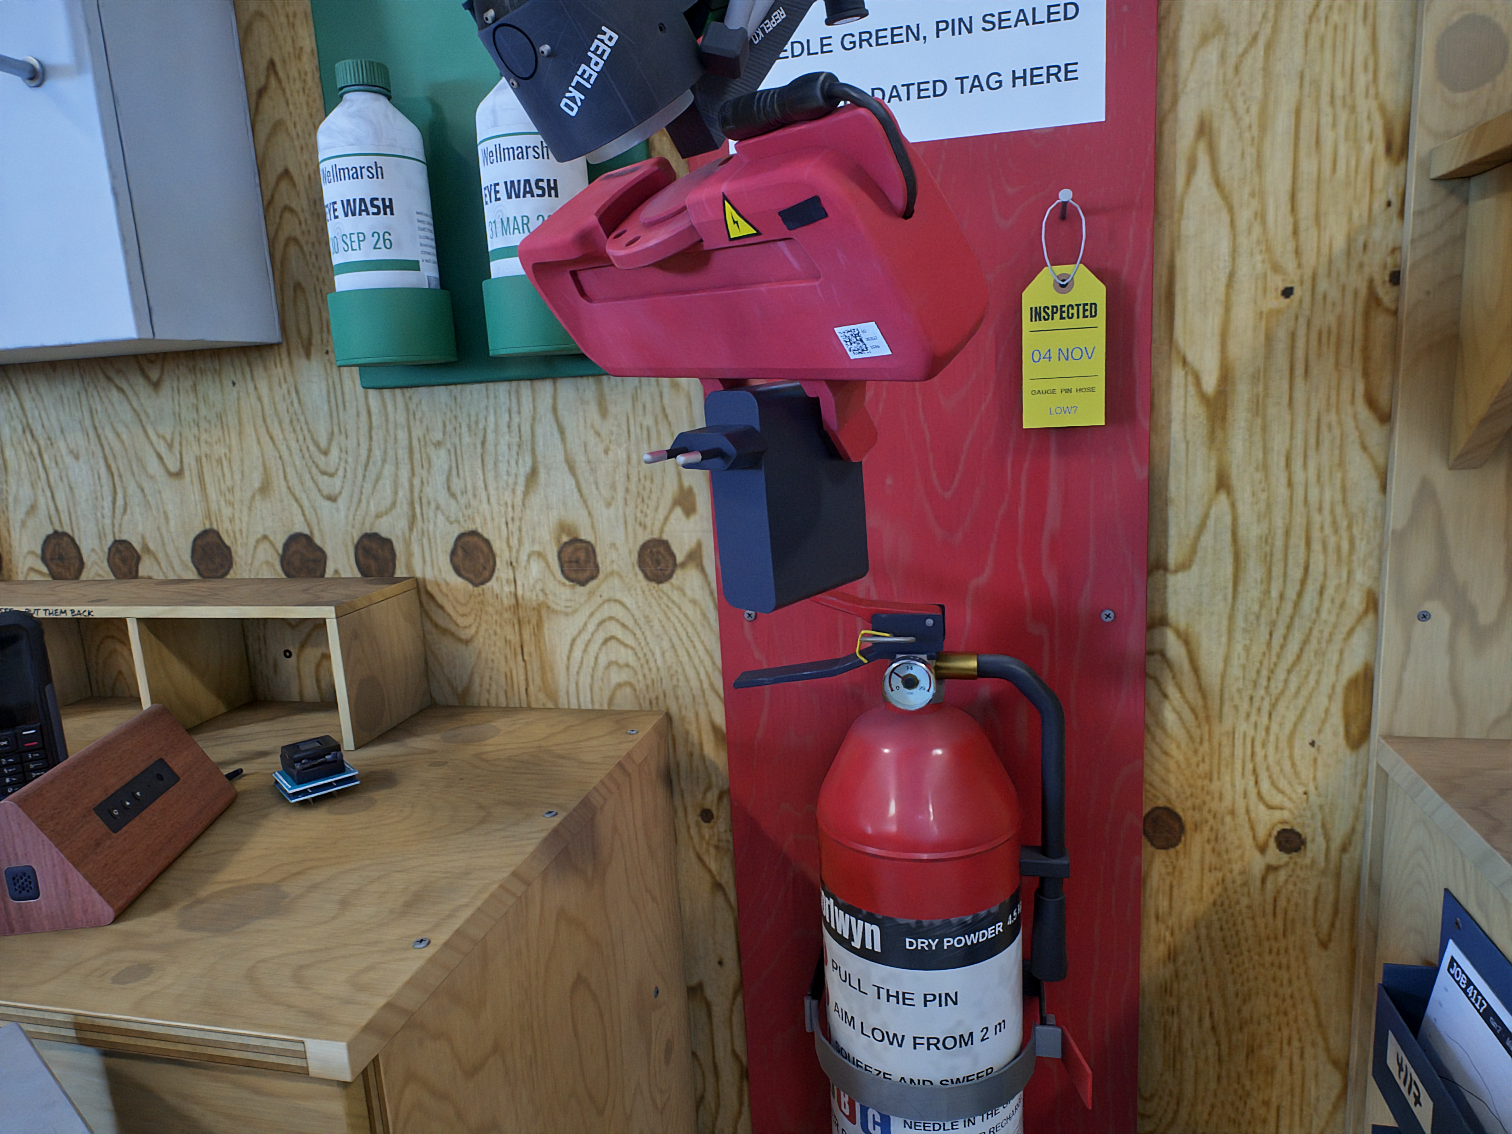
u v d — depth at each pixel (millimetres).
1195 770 689
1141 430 642
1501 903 501
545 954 569
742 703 746
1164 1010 729
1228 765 683
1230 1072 727
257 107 756
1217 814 692
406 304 672
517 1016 536
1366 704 654
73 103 633
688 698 770
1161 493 658
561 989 589
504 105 622
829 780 644
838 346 315
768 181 283
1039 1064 748
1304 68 592
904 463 682
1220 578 660
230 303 737
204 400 819
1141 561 658
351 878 532
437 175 722
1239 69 600
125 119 649
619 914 678
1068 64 610
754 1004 796
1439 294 588
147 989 440
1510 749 611
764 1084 809
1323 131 596
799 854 760
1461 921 541
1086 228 626
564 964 593
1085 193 622
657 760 756
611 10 287
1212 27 599
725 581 392
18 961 469
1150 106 604
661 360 398
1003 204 635
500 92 627
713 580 745
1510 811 531
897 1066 622
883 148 263
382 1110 423
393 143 661
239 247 746
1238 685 671
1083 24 604
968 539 682
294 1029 406
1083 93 611
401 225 670
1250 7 592
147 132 666
